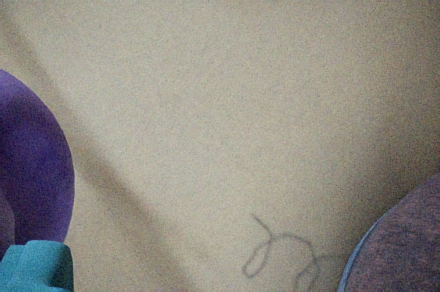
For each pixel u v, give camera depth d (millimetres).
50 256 189
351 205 448
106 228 426
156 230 430
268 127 443
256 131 442
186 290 430
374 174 451
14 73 424
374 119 453
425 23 462
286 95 446
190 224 433
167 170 433
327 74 450
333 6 454
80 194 425
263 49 446
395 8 459
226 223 436
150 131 433
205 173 436
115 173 428
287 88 446
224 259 435
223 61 442
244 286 435
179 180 434
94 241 424
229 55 442
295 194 443
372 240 392
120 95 432
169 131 434
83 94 429
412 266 349
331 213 446
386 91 455
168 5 439
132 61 434
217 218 435
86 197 425
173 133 435
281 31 448
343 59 453
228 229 436
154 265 429
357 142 451
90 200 426
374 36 456
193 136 436
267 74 445
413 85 458
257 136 442
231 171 438
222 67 441
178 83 437
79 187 425
